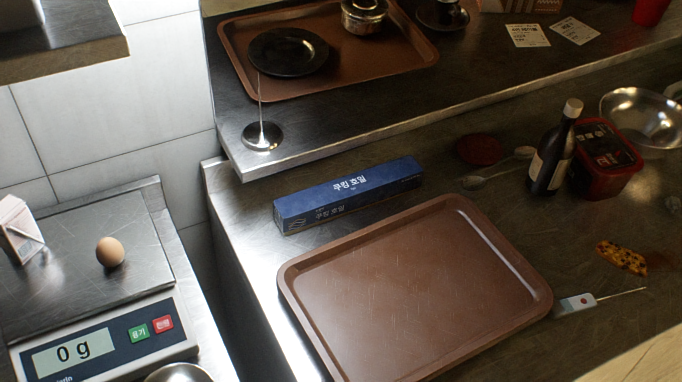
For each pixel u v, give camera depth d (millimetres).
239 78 1283
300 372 1019
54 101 990
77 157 1083
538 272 1176
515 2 1475
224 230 1209
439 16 1423
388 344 1037
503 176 1341
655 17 1462
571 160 1238
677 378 1582
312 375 1017
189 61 1054
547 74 1341
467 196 1297
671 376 1515
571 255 1206
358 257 1153
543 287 1103
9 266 999
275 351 1101
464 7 1505
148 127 1108
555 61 1374
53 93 979
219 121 1193
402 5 1498
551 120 1472
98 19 669
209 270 1474
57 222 1063
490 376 1030
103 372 953
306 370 1022
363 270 1134
